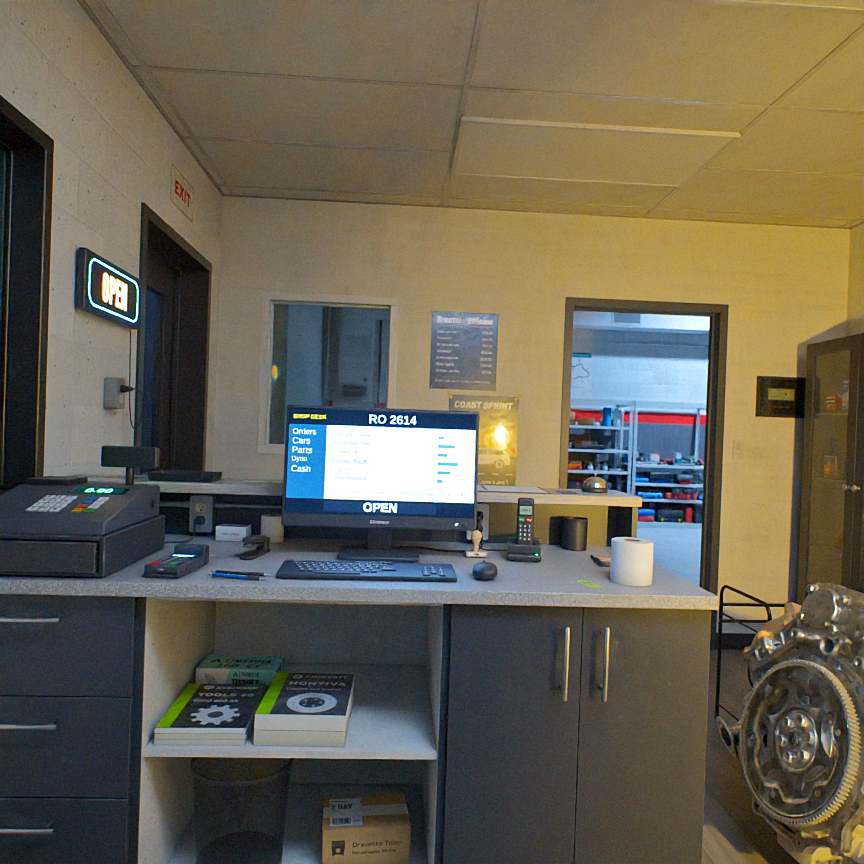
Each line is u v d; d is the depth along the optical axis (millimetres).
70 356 2184
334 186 3714
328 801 1873
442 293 3992
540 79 2525
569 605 1542
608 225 4039
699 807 1593
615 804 1582
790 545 4114
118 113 2481
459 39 2288
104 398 2438
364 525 1854
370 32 2266
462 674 1561
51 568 1495
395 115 2854
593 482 2190
